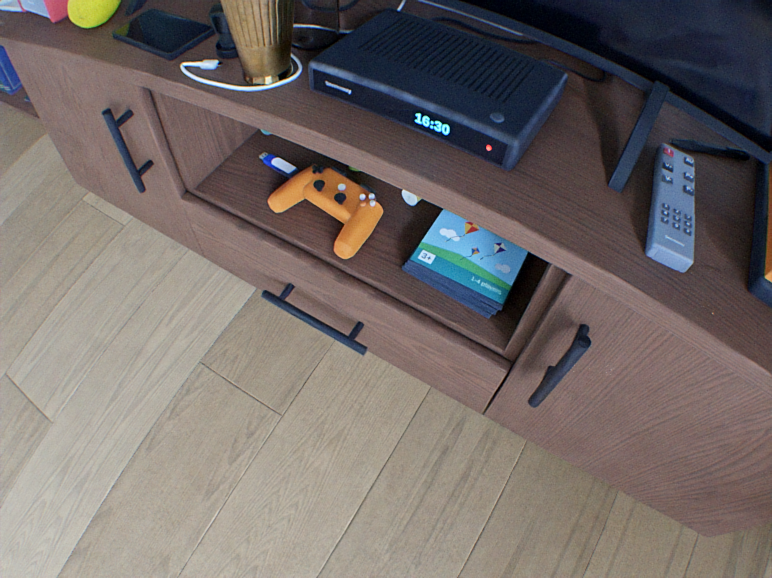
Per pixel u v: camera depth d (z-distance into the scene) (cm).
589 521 79.1
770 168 42.9
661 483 64.9
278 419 81.6
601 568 75.8
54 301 86.3
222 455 78.0
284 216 68.6
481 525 77.5
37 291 86.9
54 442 74.7
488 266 63.6
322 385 84.9
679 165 42.9
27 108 101.6
